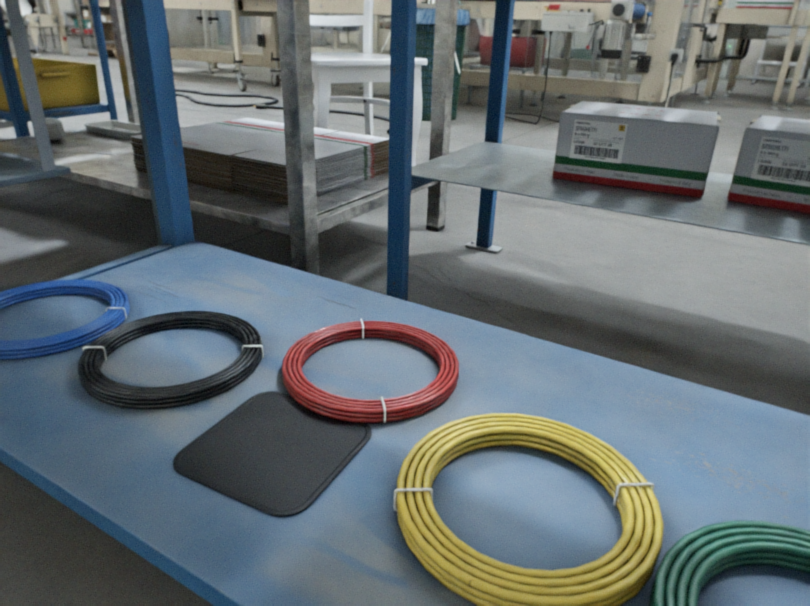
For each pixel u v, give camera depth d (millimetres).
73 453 631
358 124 3618
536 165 1361
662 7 3673
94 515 566
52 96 2312
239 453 635
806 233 967
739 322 1354
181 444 648
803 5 5045
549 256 1697
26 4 7769
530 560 522
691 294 1486
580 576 480
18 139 2071
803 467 642
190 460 623
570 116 1187
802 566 516
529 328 1300
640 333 1293
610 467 599
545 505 582
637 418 713
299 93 1189
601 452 619
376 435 671
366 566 512
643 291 1495
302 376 740
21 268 1519
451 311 1365
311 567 509
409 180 1246
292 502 573
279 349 836
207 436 658
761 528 531
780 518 575
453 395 746
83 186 2220
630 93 3944
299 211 1296
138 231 1792
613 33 3317
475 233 1860
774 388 1112
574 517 569
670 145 1130
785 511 583
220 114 3818
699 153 1114
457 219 1983
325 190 1544
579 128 1188
